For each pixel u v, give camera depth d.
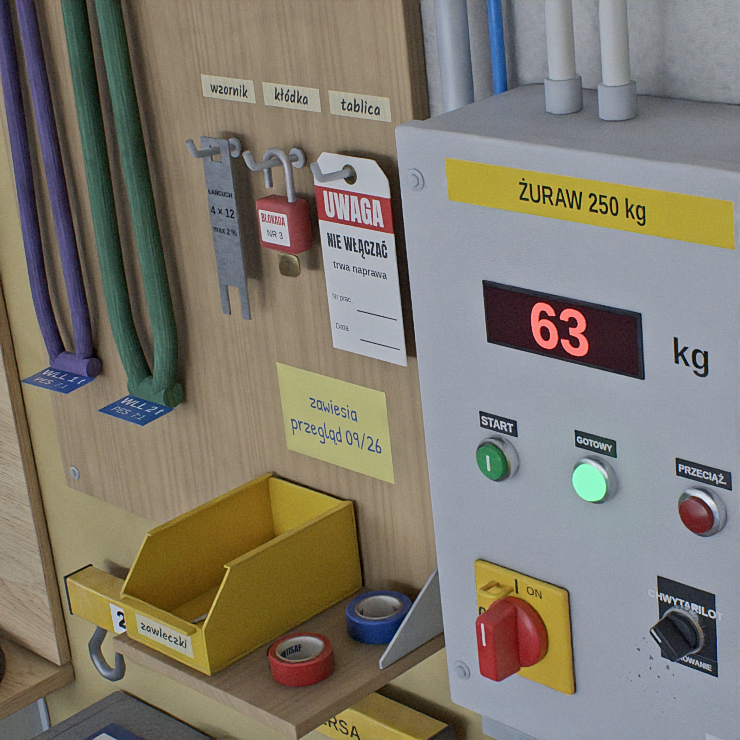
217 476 1.520
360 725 1.435
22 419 1.750
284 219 1.292
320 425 1.394
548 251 1.015
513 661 1.120
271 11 1.277
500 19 1.131
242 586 1.323
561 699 1.135
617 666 1.088
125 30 1.387
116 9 1.373
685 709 1.059
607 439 1.030
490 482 1.115
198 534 1.414
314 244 1.328
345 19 1.225
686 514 0.989
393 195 1.250
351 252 1.275
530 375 1.058
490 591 1.140
